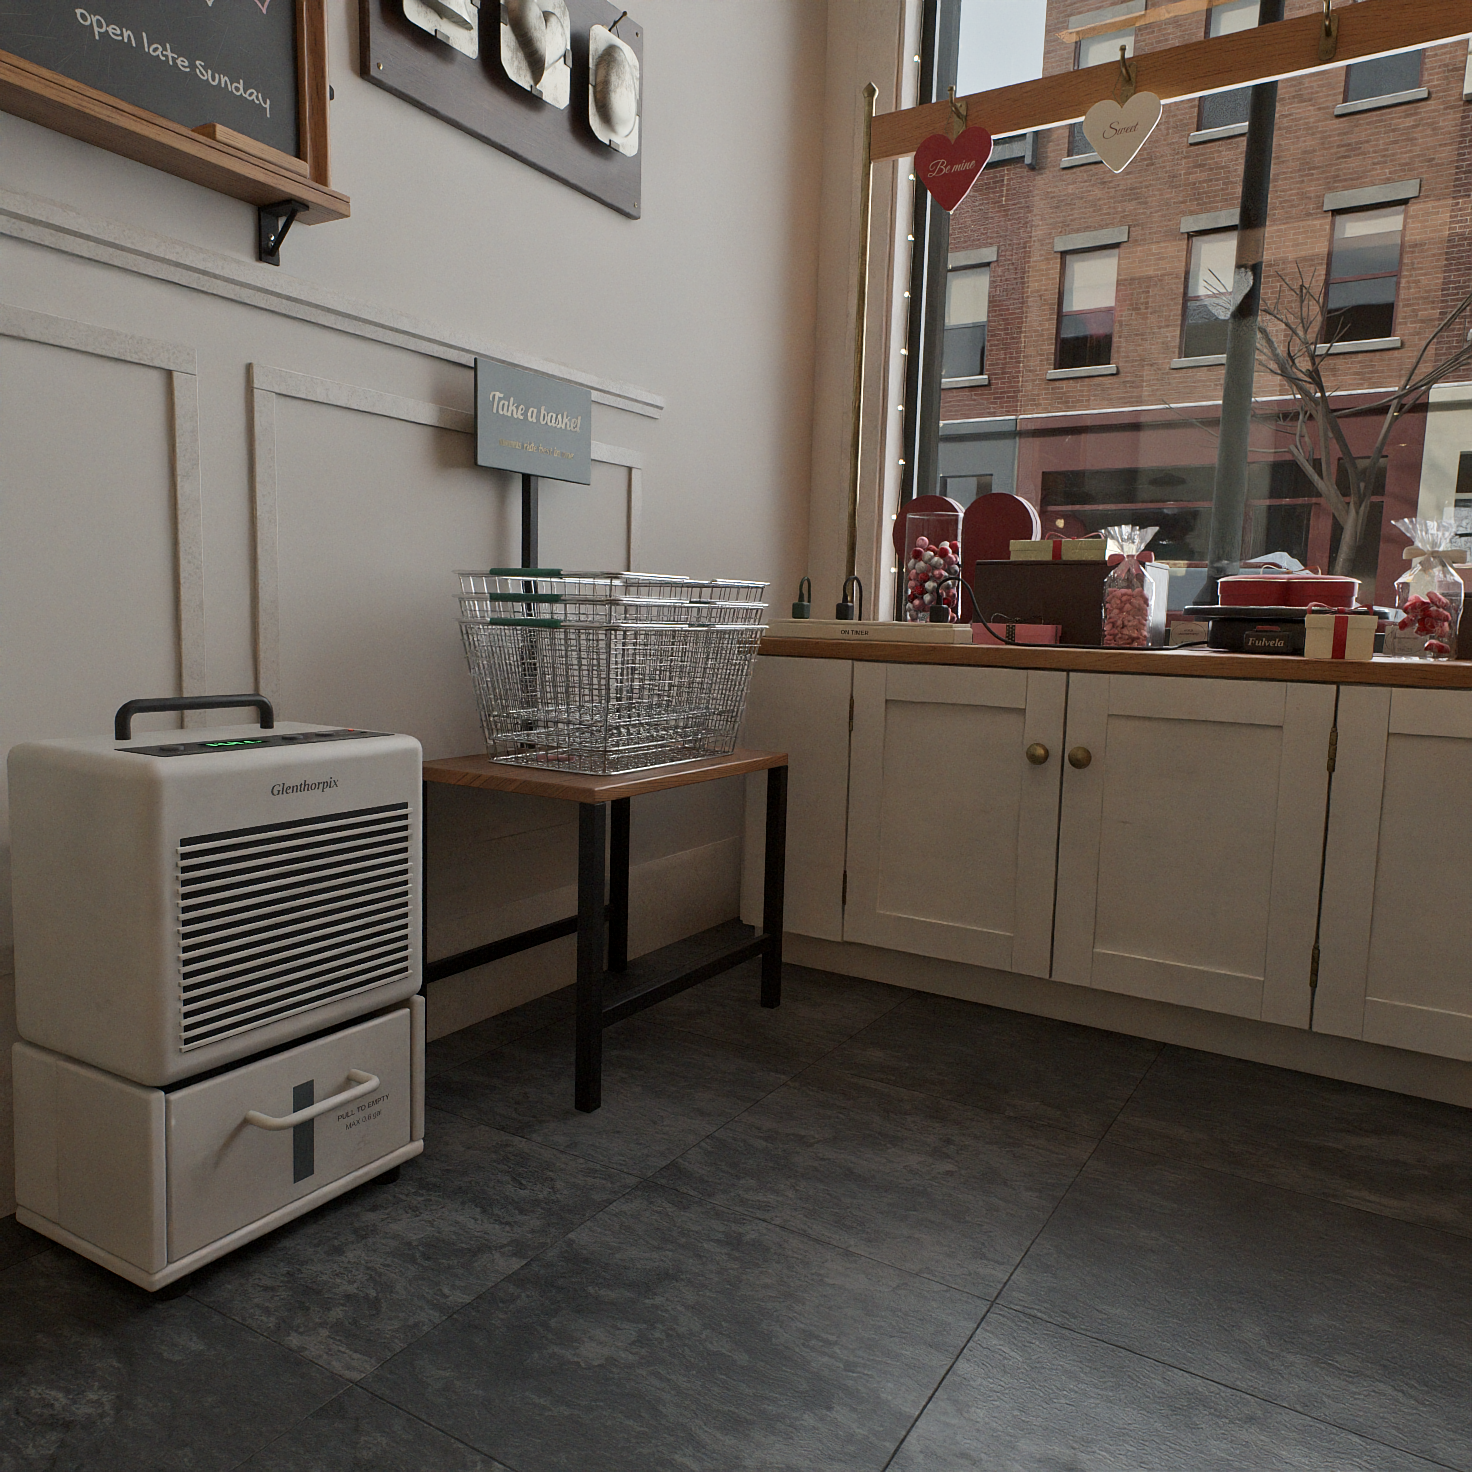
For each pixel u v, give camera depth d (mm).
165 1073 1022
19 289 1155
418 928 1263
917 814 1895
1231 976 1654
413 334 1561
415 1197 1252
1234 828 1643
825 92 2494
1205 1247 1200
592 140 1836
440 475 1640
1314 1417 954
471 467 1690
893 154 2065
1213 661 1632
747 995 1933
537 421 1739
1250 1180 1348
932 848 1886
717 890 2354
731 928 2340
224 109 1317
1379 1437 935
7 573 1164
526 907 1860
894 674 1888
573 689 1930
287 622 1443
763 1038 1740
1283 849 1605
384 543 1564
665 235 2049
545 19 1675
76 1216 1089
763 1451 891
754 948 1808
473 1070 1593
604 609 1984
